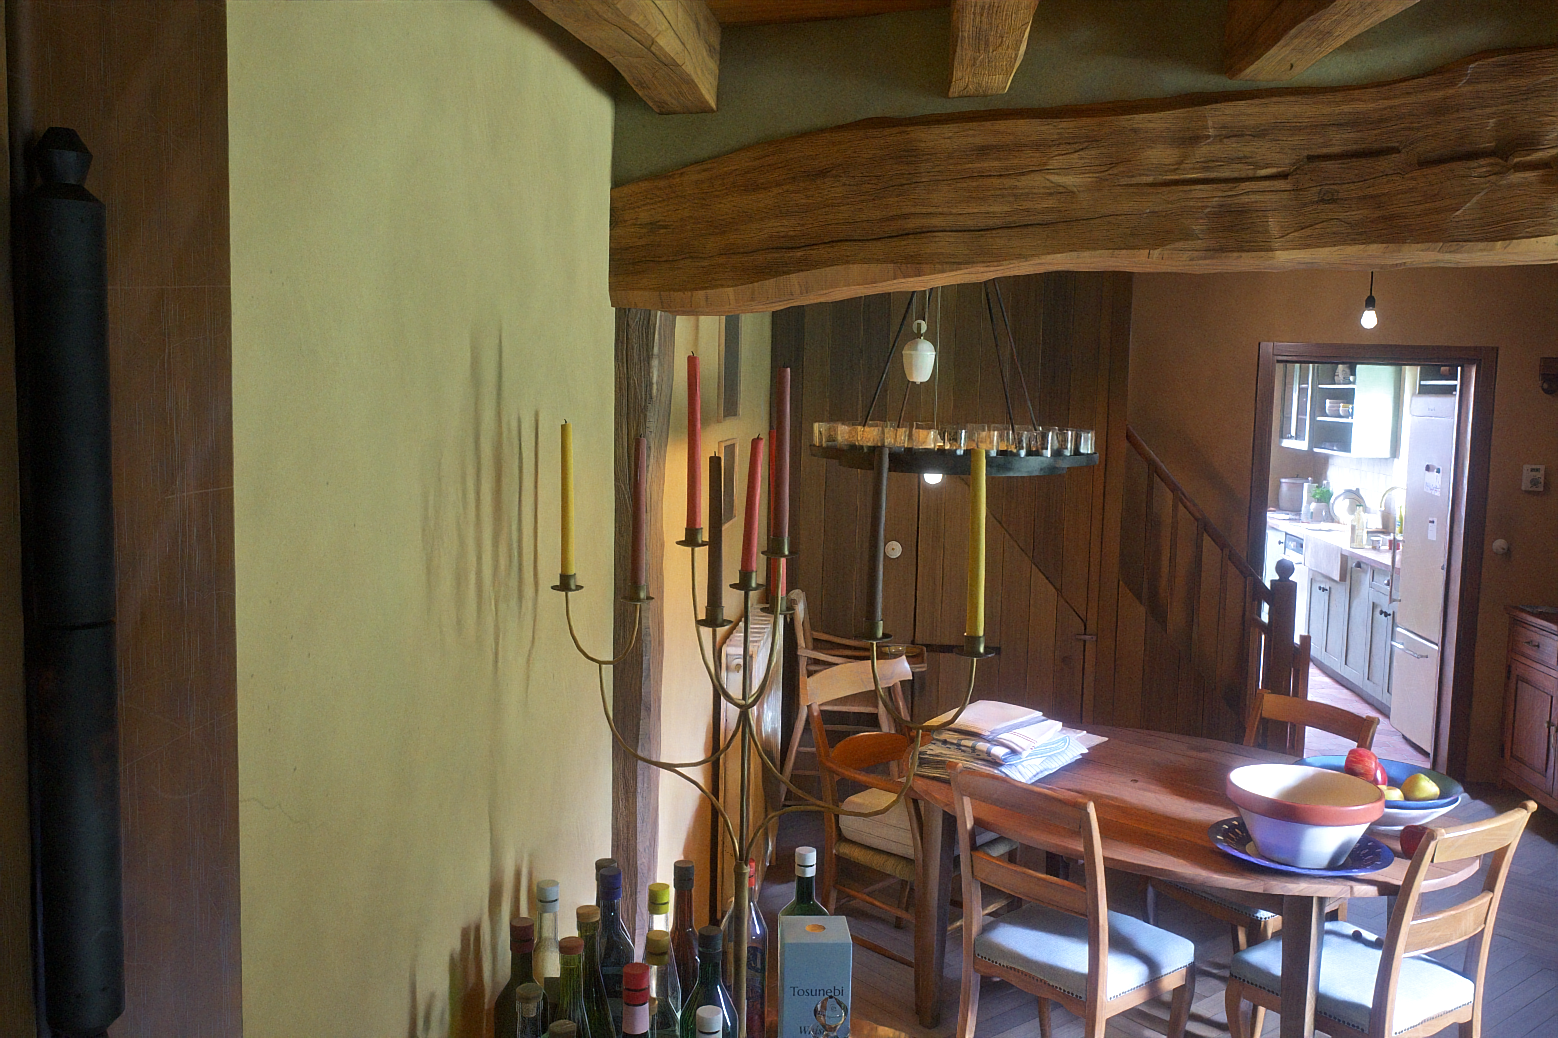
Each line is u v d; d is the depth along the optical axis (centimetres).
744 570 192.3
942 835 375.1
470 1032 191.2
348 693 145.3
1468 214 230.5
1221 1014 395.9
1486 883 314.1
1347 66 233.2
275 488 127.0
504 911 205.9
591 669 258.2
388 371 153.4
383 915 157.3
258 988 126.9
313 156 132.7
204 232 27.8
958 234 247.5
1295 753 557.7
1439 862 309.2
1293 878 296.8
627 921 283.2
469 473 182.8
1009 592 562.2
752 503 191.1
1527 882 510.7
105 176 24.4
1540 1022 395.6
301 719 134.1
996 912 431.8
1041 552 559.4
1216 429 640.1
